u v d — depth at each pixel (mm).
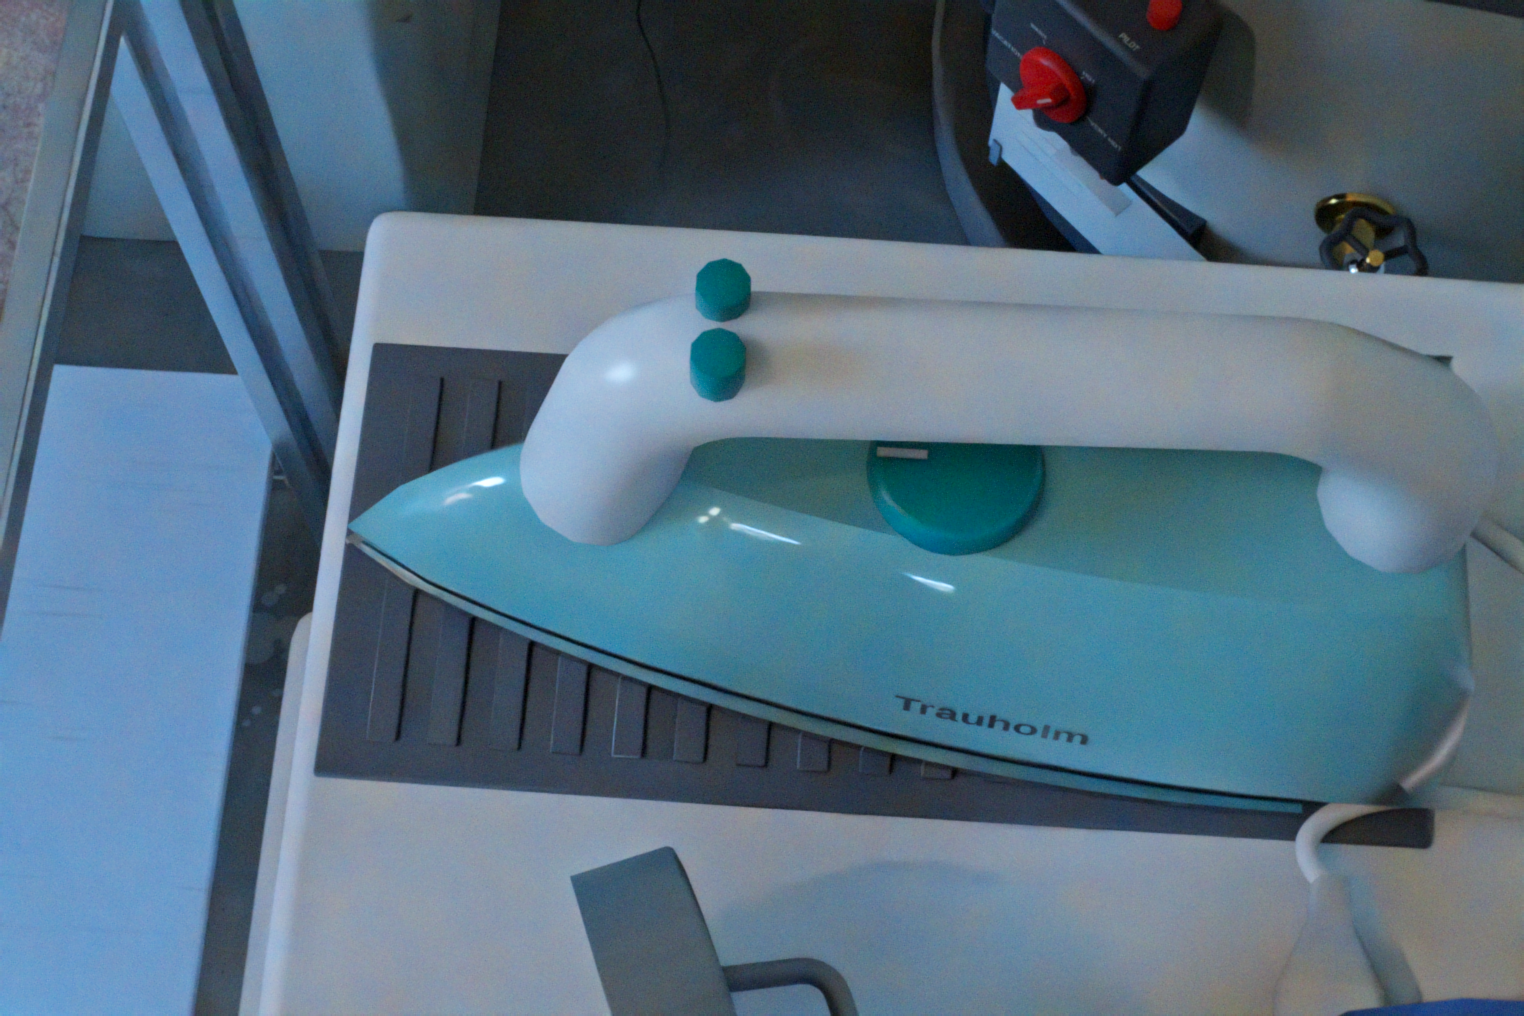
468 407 608
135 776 1270
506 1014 551
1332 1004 533
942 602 514
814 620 527
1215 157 1371
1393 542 497
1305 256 1421
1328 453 462
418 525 558
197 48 942
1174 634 510
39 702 1286
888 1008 552
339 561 596
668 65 1727
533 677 581
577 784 570
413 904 561
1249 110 1312
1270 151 1335
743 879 564
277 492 1592
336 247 1655
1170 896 563
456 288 626
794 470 519
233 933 1474
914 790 570
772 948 558
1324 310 625
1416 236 1374
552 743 573
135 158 1551
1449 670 507
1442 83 1221
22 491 754
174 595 1311
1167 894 563
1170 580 509
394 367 614
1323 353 454
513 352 616
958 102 1711
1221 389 453
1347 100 1260
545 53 1731
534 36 1736
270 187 1110
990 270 629
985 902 562
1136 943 559
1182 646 510
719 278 458
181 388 1361
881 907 562
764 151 1699
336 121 1489
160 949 1233
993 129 1544
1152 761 544
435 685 578
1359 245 1269
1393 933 560
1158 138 1281
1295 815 561
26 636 1301
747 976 496
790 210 1680
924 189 1687
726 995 443
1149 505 516
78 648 1299
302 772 575
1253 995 554
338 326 1276
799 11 1746
